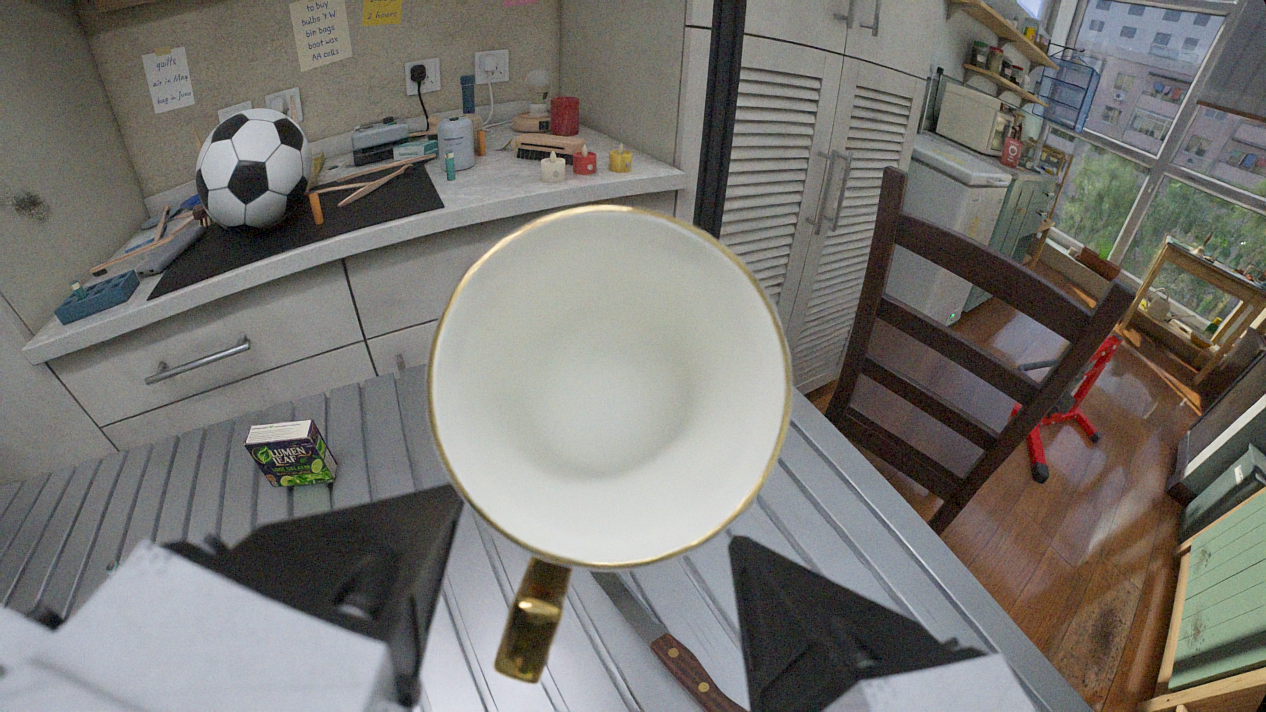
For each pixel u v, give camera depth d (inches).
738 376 5.25
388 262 24.52
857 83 33.05
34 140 14.13
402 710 2.25
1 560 9.76
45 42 14.29
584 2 33.90
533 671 3.50
